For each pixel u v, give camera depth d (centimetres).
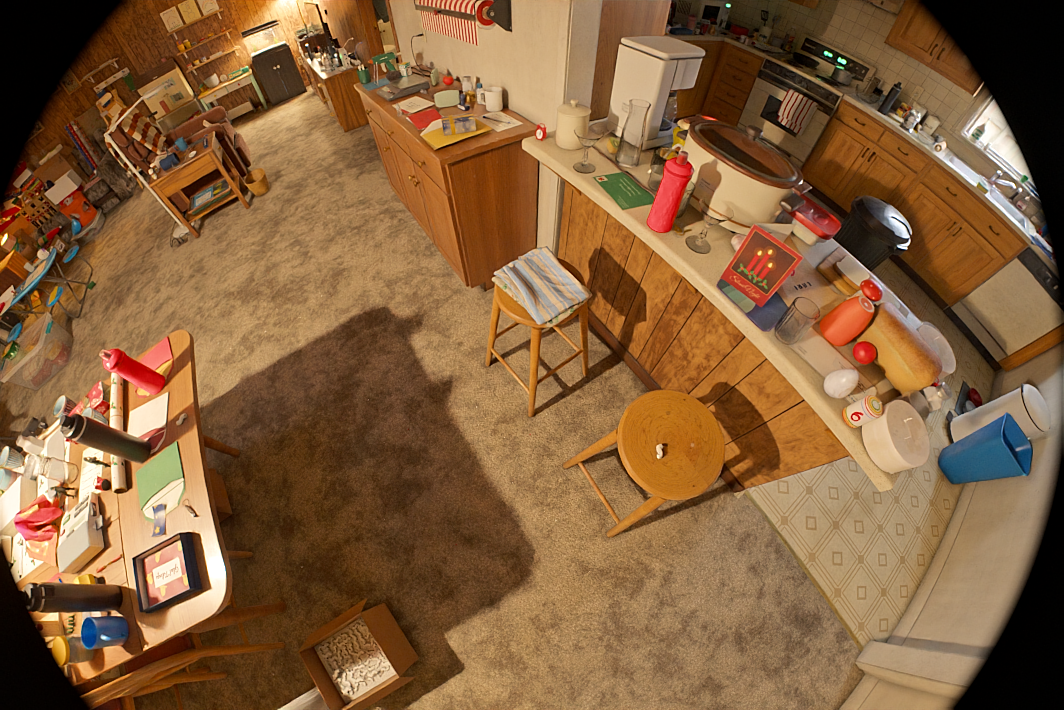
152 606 52.8
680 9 219.7
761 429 109.6
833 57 189.5
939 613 88.1
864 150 186.5
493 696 105.7
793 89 203.6
